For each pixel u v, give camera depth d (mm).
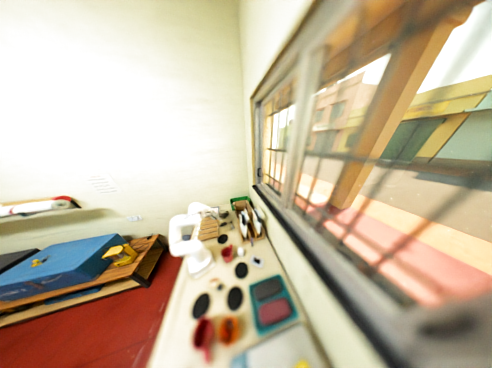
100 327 884
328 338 385
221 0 669
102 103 739
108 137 828
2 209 702
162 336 446
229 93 897
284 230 551
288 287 579
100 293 1016
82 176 895
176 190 1173
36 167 801
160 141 927
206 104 891
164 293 1072
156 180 1069
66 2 548
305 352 370
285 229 555
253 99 779
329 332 375
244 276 629
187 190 1207
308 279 444
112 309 980
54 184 875
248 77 725
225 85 866
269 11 394
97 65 661
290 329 417
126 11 603
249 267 679
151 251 1403
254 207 1278
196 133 970
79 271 823
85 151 831
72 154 820
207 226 1006
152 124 861
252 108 812
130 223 1213
